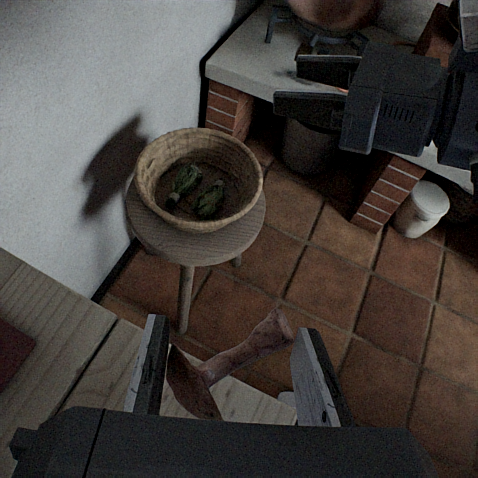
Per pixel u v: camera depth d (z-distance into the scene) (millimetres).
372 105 271
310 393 136
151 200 796
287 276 1313
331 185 1542
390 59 302
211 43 1216
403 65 297
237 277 1300
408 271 1355
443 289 1325
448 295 1313
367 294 1296
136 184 795
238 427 97
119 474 83
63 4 578
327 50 1091
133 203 876
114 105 863
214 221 759
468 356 1196
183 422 97
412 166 1129
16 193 687
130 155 1050
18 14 507
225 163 918
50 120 685
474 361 1187
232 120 1339
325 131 1593
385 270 1350
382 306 1276
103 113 837
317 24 1079
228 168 922
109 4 681
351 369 1157
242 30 1287
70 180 836
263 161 1576
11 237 726
